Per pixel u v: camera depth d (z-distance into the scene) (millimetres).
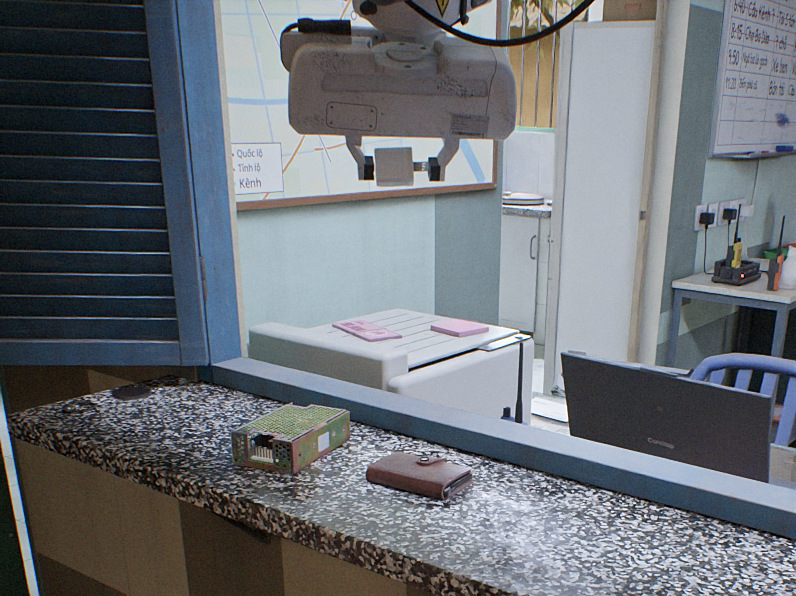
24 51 1152
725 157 3344
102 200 1227
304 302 1779
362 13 720
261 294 1685
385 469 1011
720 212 3406
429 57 787
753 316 3922
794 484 1512
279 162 1631
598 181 3283
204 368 1352
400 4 716
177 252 1250
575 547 884
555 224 3419
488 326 1681
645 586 816
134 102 1185
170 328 1297
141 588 1633
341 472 1044
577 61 3191
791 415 1964
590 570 841
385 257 1942
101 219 1233
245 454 1045
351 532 899
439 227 2068
